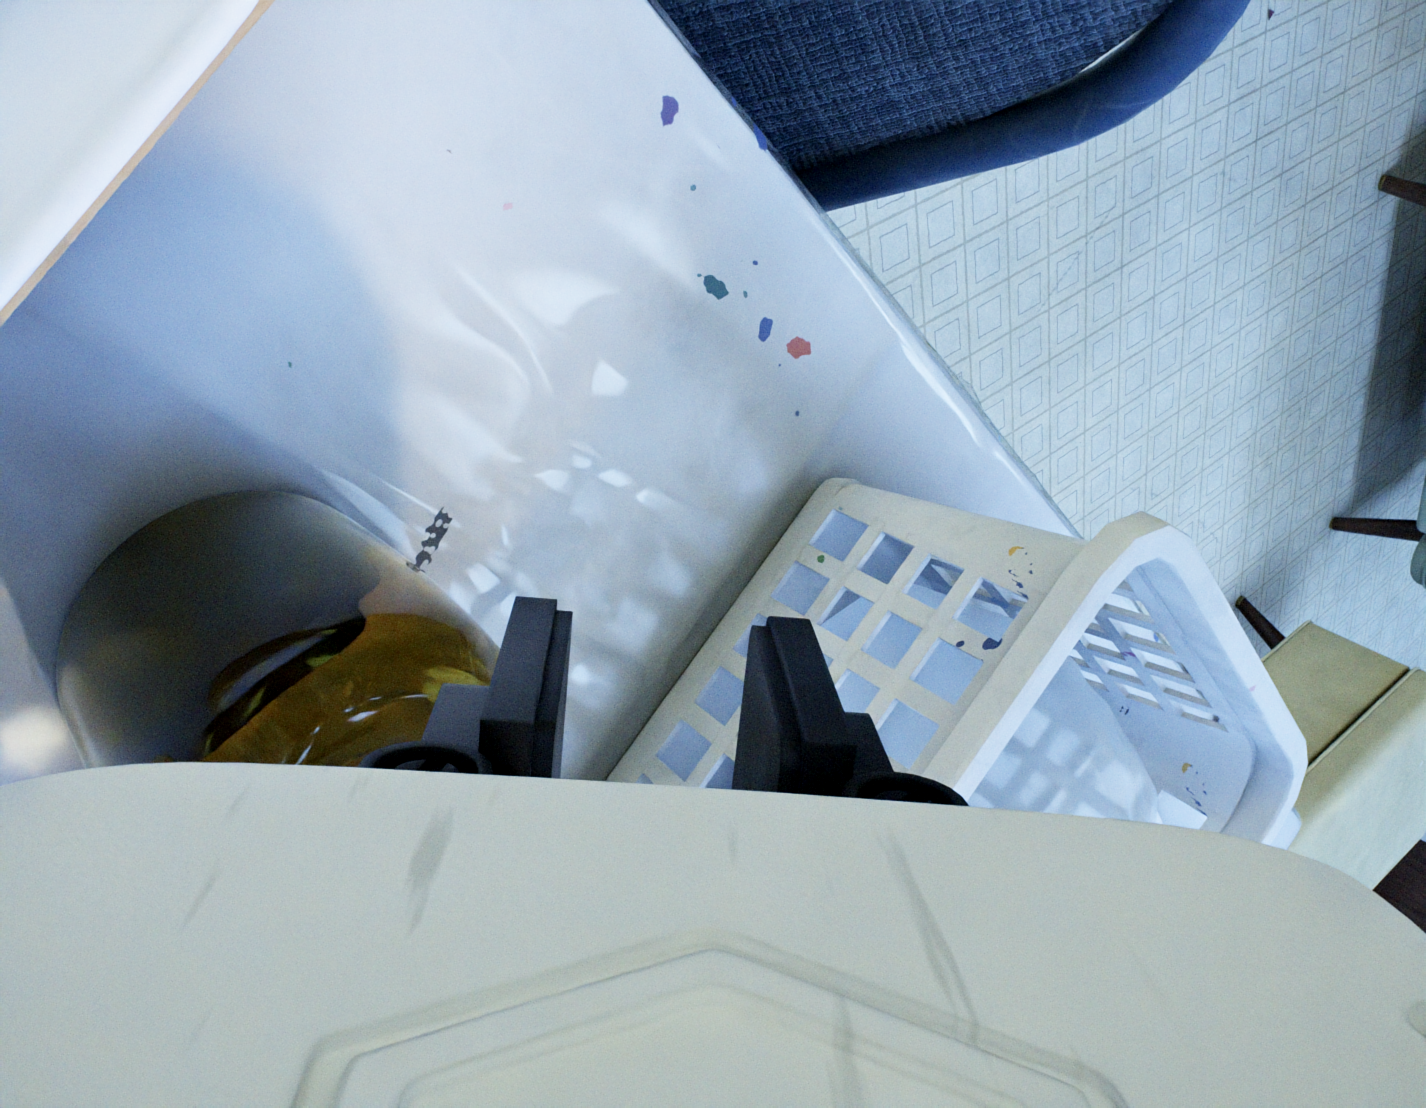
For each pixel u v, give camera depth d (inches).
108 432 10.37
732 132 13.10
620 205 12.59
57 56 8.01
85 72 7.94
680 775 16.12
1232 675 15.00
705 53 18.32
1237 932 3.06
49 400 10.01
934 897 3.03
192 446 10.85
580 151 12.09
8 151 7.87
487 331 12.20
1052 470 70.83
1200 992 2.80
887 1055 2.47
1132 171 65.11
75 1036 2.31
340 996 2.47
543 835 3.12
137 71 7.87
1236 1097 2.47
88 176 7.80
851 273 14.93
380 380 11.70
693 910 2.86
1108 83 16.86
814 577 16.29
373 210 11.05
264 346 10.91
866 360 15.64
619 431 13.66
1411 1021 2.92
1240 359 79.13
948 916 2.95
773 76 18.23
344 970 2.54
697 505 14.79
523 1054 2.38
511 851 3.03
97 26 8.02
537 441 13.04
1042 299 64.46
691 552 15.01
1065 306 65.88
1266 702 15.62
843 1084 2.42
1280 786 17.42
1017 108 17.77
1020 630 12.61
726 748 14.33
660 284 13.26
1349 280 84.14
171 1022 2.36
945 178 18.66
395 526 12.38
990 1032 2.57
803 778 5.00
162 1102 2.17
